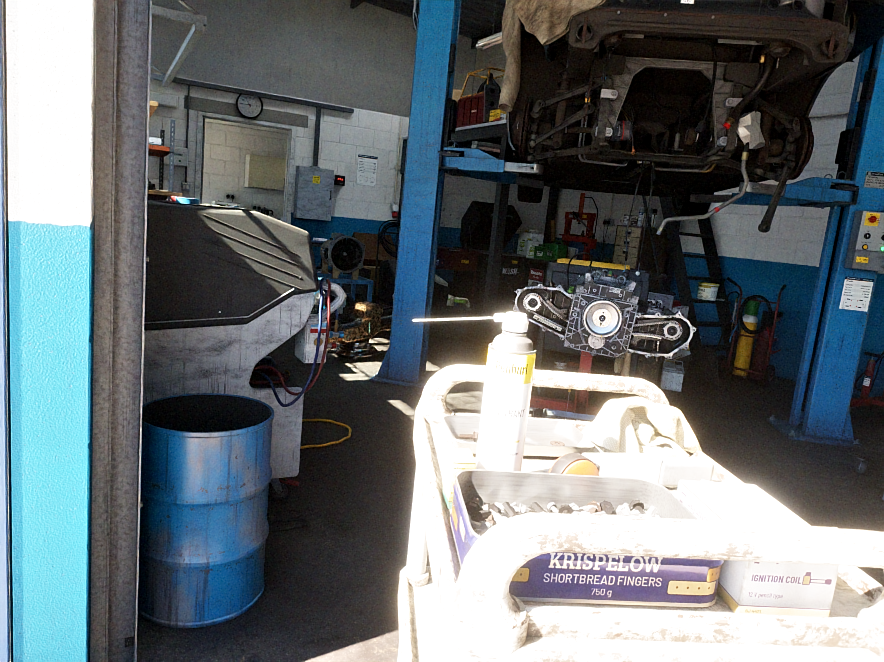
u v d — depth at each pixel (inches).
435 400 46.89
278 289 95.74
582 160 160.18
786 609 26.26
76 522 53.39
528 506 33.25
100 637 62.04
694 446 44.55
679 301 281.90
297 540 93.78
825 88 239.20
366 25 426.05
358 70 429.30
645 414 45.36
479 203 340.99
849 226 163.09
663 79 147.18
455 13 179.35
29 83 46.37
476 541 24.14
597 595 26.01
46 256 48.86
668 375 212.84
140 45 56.10
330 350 217.59
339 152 318.96
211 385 94.46
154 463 69.91
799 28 103.61
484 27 434.81
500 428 34.56
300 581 83.59
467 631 23.06
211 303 91.85
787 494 130.91
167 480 69.65
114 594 63.99
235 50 393.62
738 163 142.50
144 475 71.03
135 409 61.58
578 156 167.43
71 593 54.28
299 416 101.45
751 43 126.68
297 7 404.82
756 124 125.47
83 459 52.72
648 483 33.41
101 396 58.04
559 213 378.01
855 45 122.21
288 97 301.11
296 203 309.63
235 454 71.14
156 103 108.68
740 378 244.81
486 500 32.97
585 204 357.67
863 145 159.91
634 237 290.23
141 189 58.26
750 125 125.35
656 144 156.20
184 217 88.13
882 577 100.13
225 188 405.98
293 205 313.83
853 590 29.20
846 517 122.16
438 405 46.99
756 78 127.02
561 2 110.08
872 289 164.42
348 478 117.34
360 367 202.41
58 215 48.71
